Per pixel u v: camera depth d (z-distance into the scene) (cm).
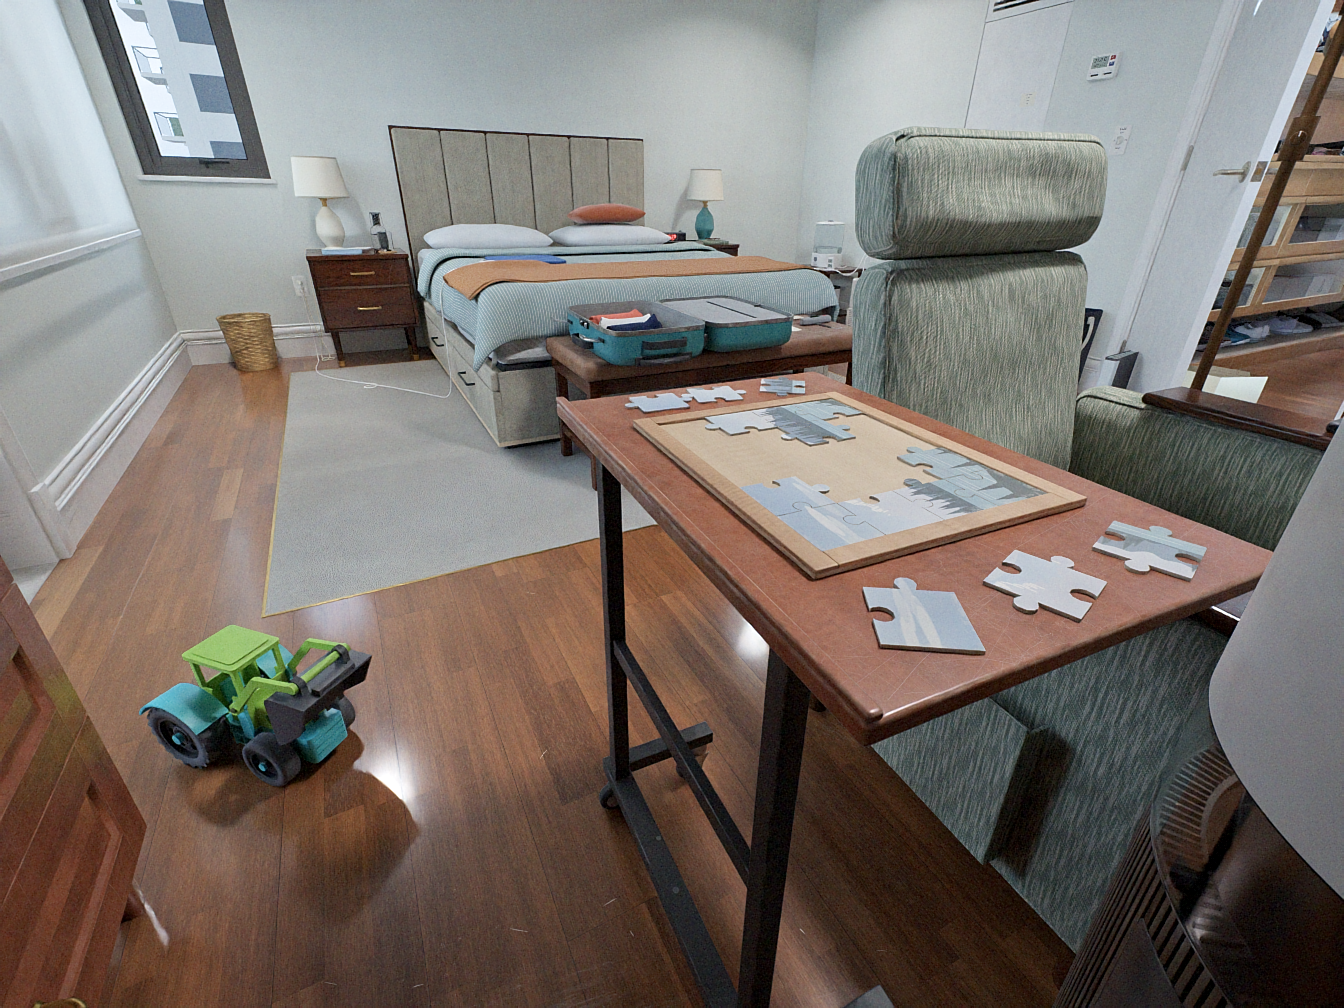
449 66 363.3
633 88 411.6
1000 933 91.8
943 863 100.8
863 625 41.8
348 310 352.5
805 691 46.5
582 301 236.6
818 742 122.0
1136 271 300.9
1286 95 202.0
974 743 80.9
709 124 442.9
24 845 66.0
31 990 63.4
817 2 444.1
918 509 55.5
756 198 481.2
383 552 182.9
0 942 60.3
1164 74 279.4
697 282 257.9
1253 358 383.3
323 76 340.6
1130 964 28.3
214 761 117.2
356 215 370.9
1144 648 64.2
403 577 171.4
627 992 84.4
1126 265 305.3
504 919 92.5
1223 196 230.8
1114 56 291.9
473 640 148.1
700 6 410.8
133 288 296.4
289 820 106.5
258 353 351.7
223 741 113.6
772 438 71.7
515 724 125.3
